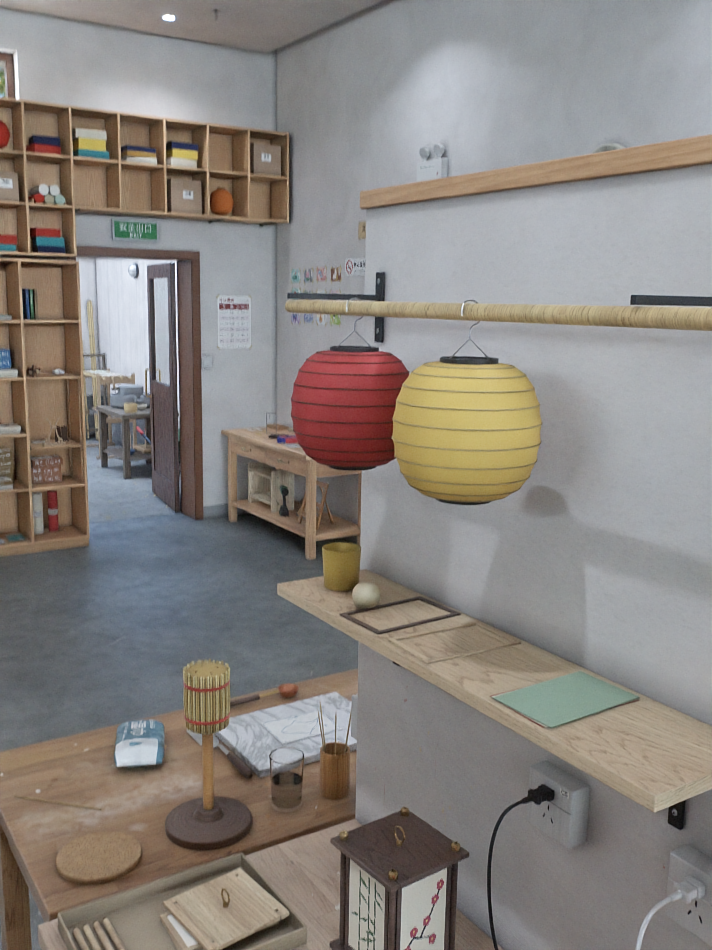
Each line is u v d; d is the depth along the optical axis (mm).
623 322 943
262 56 7333
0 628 5118
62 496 7049
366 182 6475
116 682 4430
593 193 1194
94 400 11836
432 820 1625
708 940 1101
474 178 1367
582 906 1325
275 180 7399
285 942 1458
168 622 5259
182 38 6971
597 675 1252
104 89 6729
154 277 8065
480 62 5386
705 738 1075
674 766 1008
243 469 7852
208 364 7480
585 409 1238
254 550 6794
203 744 1805
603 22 4606
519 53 5114
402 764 1690
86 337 11819
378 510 1684
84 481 6743
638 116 4477
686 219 1079
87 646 4878
